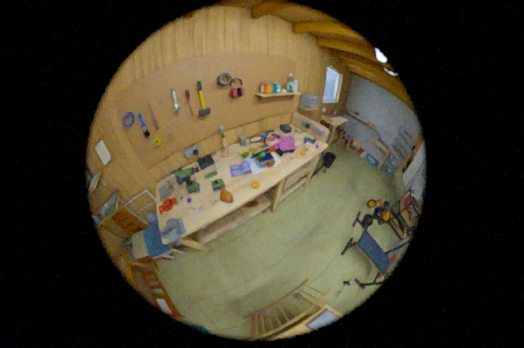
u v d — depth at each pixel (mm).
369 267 666
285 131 1420
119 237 628
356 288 497
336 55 962
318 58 1033
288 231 1436
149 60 263
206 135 1007
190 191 827
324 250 1157
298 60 954
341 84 1838
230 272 1038
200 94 696
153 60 289
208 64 583
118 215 572
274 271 1049
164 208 690
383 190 1648
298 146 1258
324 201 1716
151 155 732
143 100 438
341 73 1557
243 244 1329
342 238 1216
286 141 1293
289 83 1042
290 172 995
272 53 770
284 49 773
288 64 926
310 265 1042
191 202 796
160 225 625
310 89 1421
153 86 432
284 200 1788
